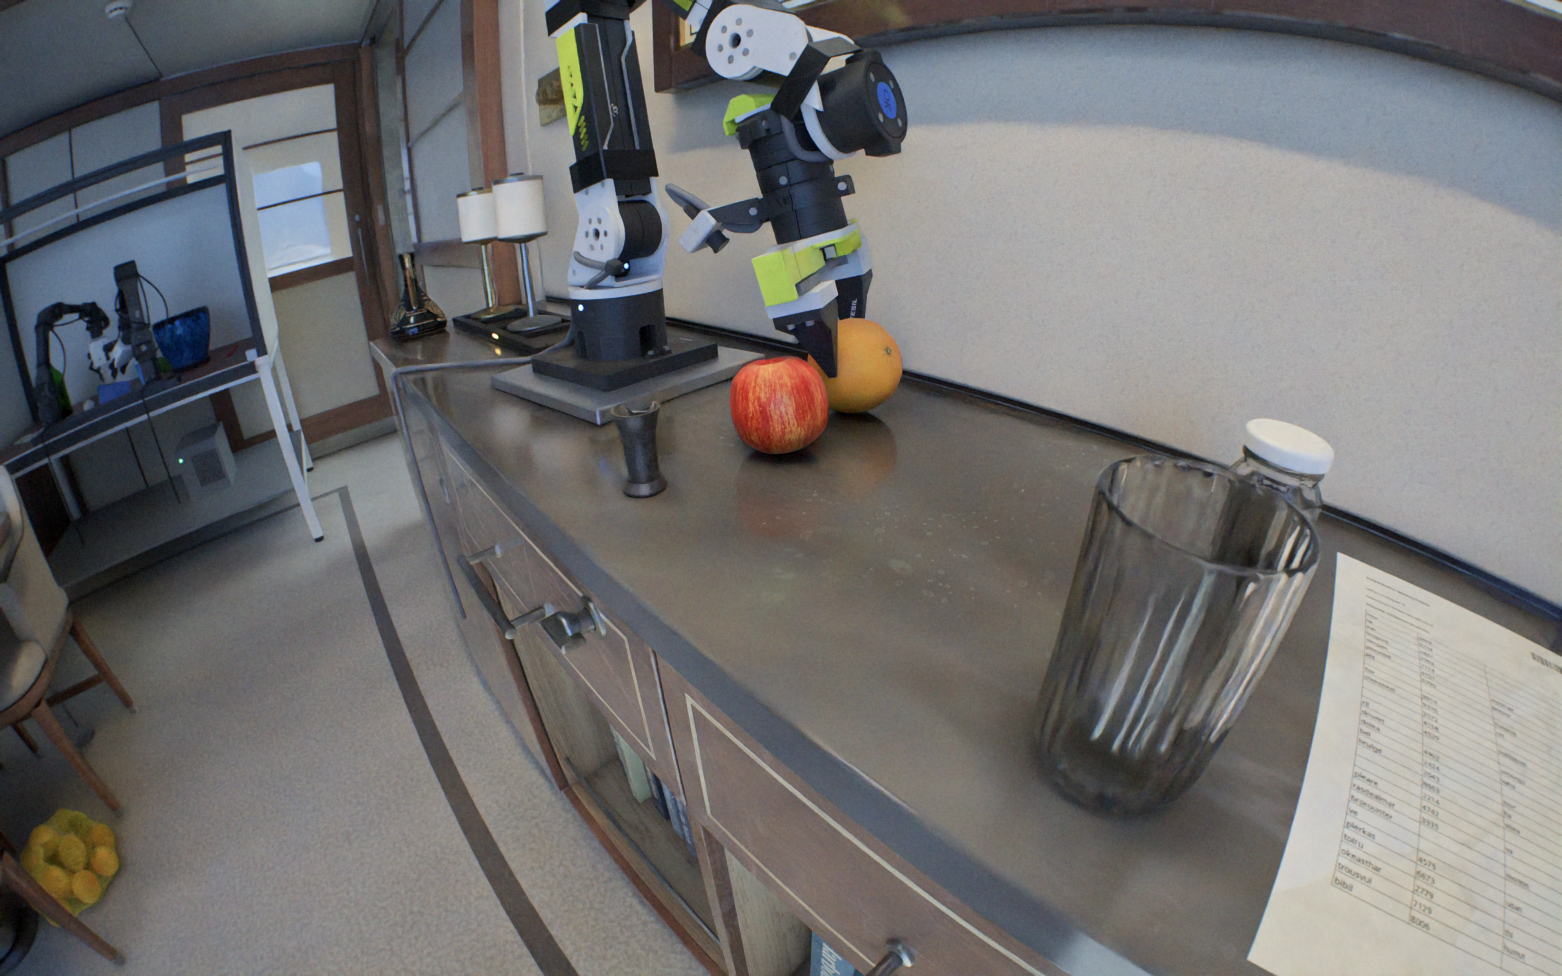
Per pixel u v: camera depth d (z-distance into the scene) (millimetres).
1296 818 147
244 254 1424
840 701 219
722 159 650
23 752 797
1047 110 378
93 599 1495
